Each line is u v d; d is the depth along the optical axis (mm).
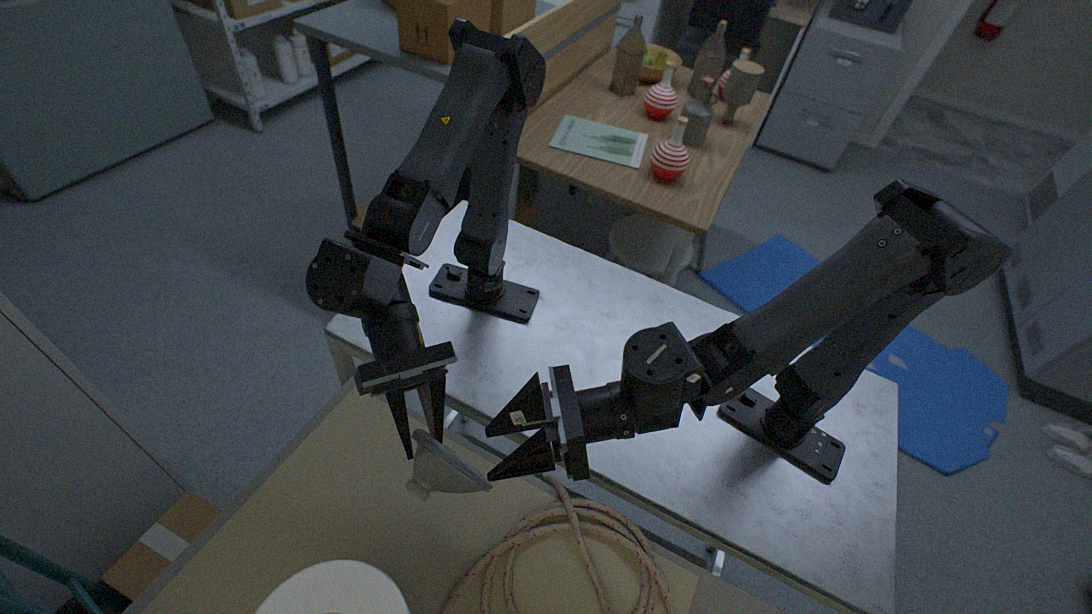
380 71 3318
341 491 626
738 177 2950
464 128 552
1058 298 2034
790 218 2736
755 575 1493
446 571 580
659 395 454
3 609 527
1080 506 1770
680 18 3440
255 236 2187
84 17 2049
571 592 580
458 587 562
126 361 1721
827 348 627
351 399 711
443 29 1375
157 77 2372
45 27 1958
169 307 1889
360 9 1640
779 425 746
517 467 531
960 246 417
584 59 1890
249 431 1609
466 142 560
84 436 1025
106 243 2063
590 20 1785
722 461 742
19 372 871
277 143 2658
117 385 1659
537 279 947
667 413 507
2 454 902
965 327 2318
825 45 2672
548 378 805
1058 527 1707
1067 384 1955
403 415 530
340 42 1499
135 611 523
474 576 580
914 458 1822
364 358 822
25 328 853
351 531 597
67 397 961
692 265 2385
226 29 2319
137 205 2230
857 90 2732
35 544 1029
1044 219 2351
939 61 3891
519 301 892
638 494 696
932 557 1588
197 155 2515
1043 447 1919
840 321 484
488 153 696
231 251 2113
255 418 1640
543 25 1485
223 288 1978
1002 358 2212
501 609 561
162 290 1938
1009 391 2088
